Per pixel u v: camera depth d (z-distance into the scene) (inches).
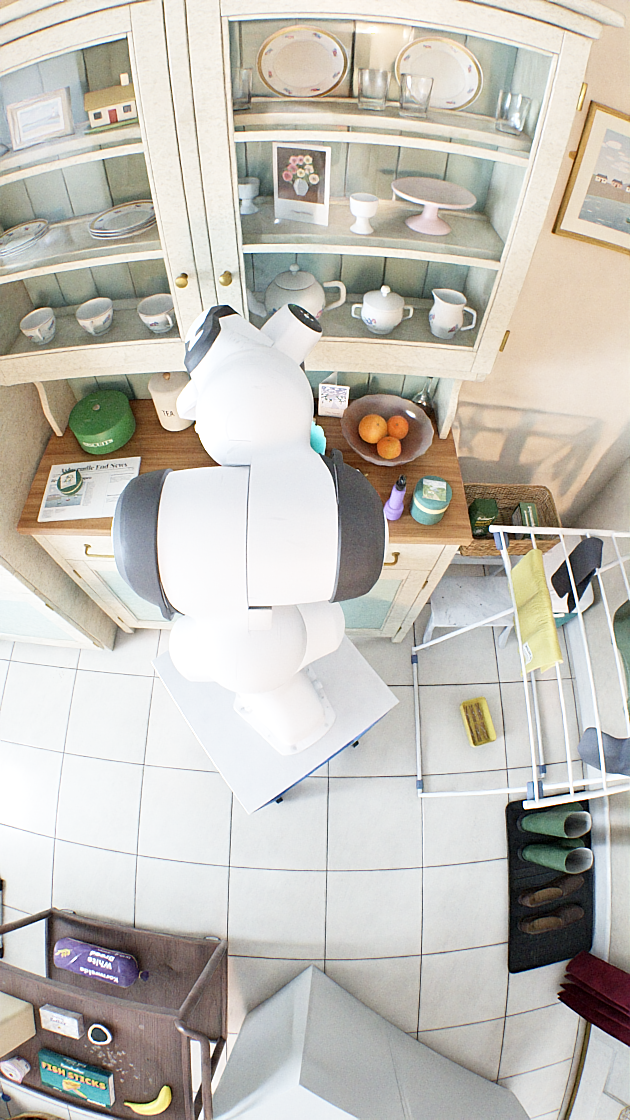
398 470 46.64
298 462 13.72
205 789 62.11
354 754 65.14
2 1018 20.13
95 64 19.61
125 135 20.23
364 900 54.48
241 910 53.47
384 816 60.62
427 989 46.97
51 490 44.71
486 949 49.69
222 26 13.89
